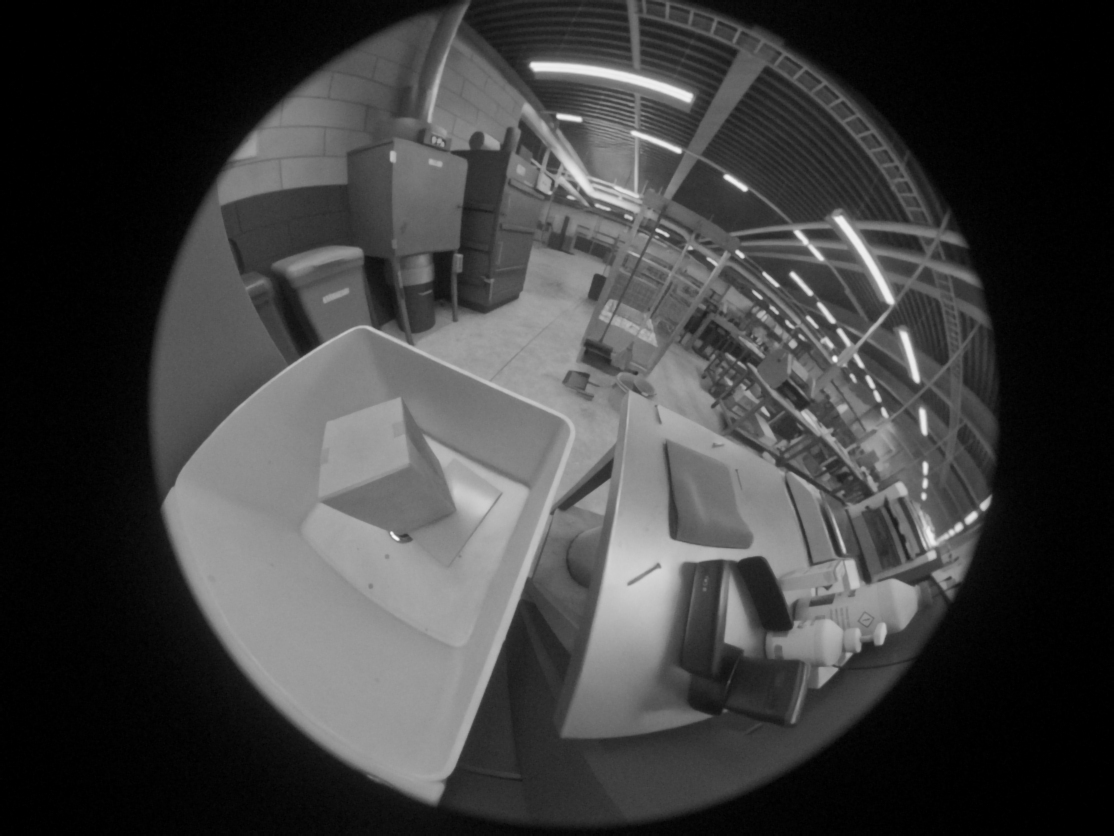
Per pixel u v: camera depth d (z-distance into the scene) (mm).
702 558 198
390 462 207
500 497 469
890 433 4526
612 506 230
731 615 145
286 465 180
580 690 80
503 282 2051
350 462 183
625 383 1748
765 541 237
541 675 180
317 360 221
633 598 151
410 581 265
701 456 325
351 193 509
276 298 445
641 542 197
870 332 961
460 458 497
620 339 1793
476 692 68
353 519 284
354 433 211
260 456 125
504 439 403
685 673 95
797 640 80
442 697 86
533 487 478
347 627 104
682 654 108
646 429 331
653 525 216
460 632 235
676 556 194
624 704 72
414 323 1441
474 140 841
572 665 106
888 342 2276
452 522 379
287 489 179
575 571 589
